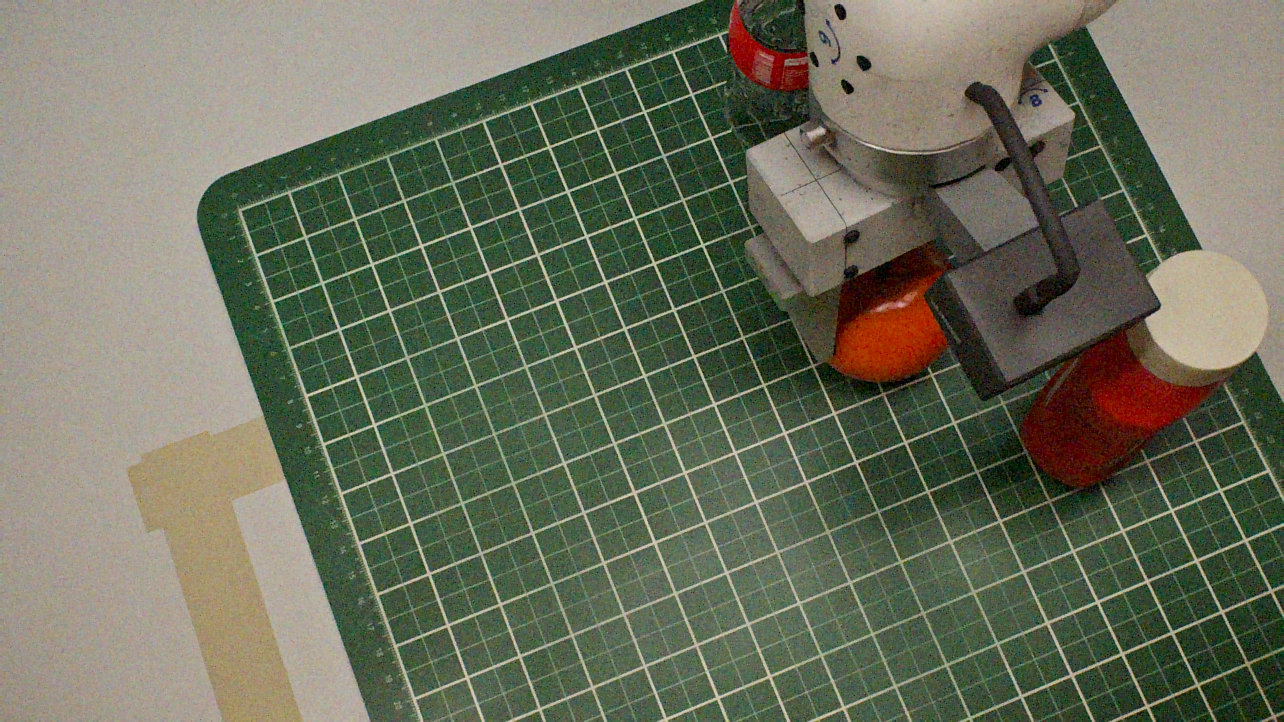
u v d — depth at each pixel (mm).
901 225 639
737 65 749
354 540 767
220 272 803
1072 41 839
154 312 801
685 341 795
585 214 812
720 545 767
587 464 778
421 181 817
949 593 762
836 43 559
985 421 784
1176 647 755
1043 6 550
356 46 840
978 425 784
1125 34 844
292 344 793
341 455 778
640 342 794
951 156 593
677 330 796
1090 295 583
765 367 791
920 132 578
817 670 752
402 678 750
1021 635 757
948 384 789
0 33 841
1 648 756
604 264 805
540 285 802
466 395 787
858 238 631
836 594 761
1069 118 638
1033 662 753
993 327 577
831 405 786
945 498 774
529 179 817
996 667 753
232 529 771
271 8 846
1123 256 587
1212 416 785
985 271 581
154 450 781
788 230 635
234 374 792
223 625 759
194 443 782
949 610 760
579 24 844
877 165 600
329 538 768
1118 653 755
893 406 786
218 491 776
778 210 636
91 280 805
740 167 820
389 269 804
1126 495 775
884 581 763
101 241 810
